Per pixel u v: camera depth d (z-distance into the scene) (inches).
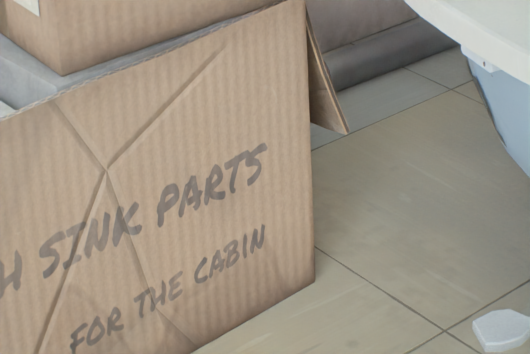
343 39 45.19
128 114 27.28
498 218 34.59
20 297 26.54
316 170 37.61
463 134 38.96
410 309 31.22
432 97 41.31
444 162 37.51
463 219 34.68
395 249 33.62
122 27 27.41
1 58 28.16
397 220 34.87
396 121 40.00
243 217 30.31
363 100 41.44
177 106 28.11
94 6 26.87
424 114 40.30
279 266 31.50
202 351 30.32
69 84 26.64
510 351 29.44
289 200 31.19
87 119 26.59
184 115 28.31
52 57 27.02
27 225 26.22
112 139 27.16
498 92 28.15
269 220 30.90
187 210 29.04
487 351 29.49
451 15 24.89
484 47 23.99
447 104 40.81
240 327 31.07
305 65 30.45
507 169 36.90
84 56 27.07
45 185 26.28
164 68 27.61
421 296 31.67
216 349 30.36
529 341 29.71
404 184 36.55
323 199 36.13
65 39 26.69
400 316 31.00
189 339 30.08
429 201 35.63
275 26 29.50
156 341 29.39
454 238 33.88
